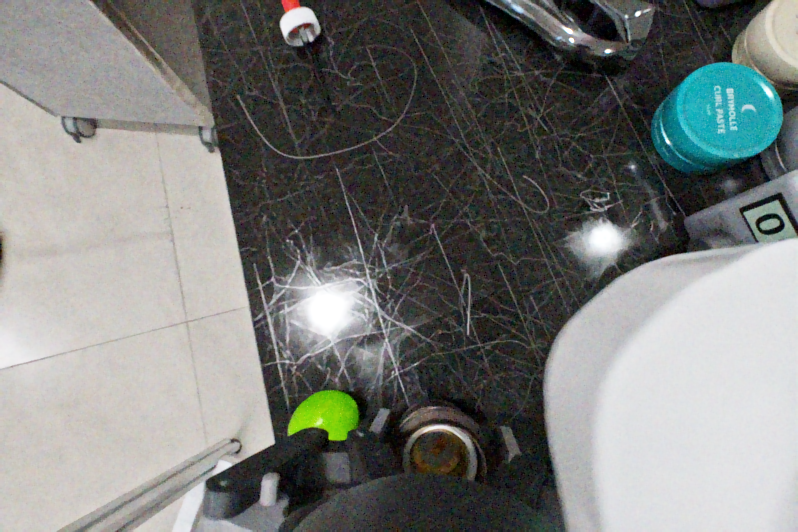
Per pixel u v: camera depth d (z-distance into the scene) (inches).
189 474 30.85
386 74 11.80
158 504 27.58
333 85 11.82
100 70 34.27
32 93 39.20
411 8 12.09
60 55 32.74
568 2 11.29
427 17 12.02
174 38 35.24
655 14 11.72
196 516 34.99
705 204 10.81
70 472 41.06
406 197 11.20
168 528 39.83
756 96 9.99
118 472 40.86
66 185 45.94
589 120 11.31
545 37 11.14
